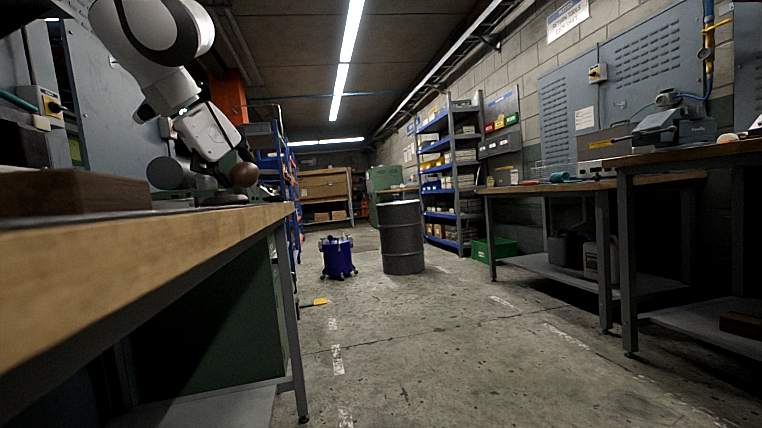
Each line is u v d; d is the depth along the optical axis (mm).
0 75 812
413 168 5941
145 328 1214
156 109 547
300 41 3646
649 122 1105
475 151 3474
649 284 1675
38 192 165
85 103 1115
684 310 1342
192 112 573
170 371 1240
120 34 483
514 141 2821
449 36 3907
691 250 1583
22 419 765
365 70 4700
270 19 3150
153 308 213
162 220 162
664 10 1607
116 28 479
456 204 3397
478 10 3259
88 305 105
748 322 1087
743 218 1370
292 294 1104
